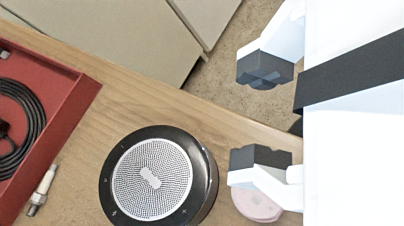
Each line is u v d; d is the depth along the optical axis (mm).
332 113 103
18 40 603
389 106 90
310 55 116
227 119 440
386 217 83
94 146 488
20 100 547
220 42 1366
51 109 528
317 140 104
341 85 97
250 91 1263
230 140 430
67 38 824
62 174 490
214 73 1331
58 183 487
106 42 915
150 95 486
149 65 1076
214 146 434
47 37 583
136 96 493
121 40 951
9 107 556
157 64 1102
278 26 147
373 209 86
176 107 468
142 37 1007
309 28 120
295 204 115
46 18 765
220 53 1351
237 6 1325
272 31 150
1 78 575
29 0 721
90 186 470
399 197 82
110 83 514
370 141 91
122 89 504
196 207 381
